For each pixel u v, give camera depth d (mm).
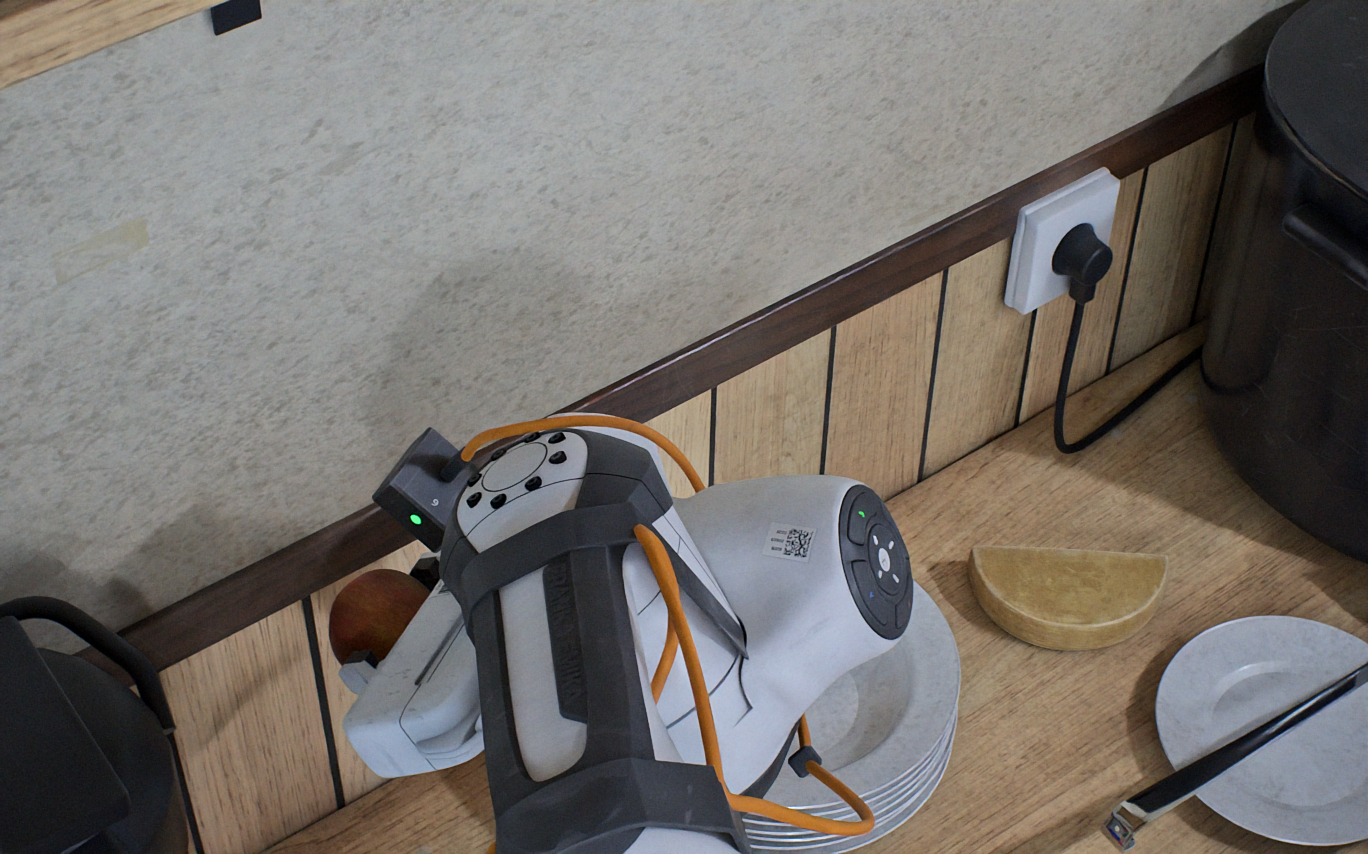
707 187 1215
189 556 1126
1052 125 1395
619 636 774
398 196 1070
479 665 798
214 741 1227
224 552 1141
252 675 1215
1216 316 1529
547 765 732
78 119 922
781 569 916
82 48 592
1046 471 1557
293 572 1176
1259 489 1514
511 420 1227
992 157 1373
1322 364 1403
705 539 945
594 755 723
